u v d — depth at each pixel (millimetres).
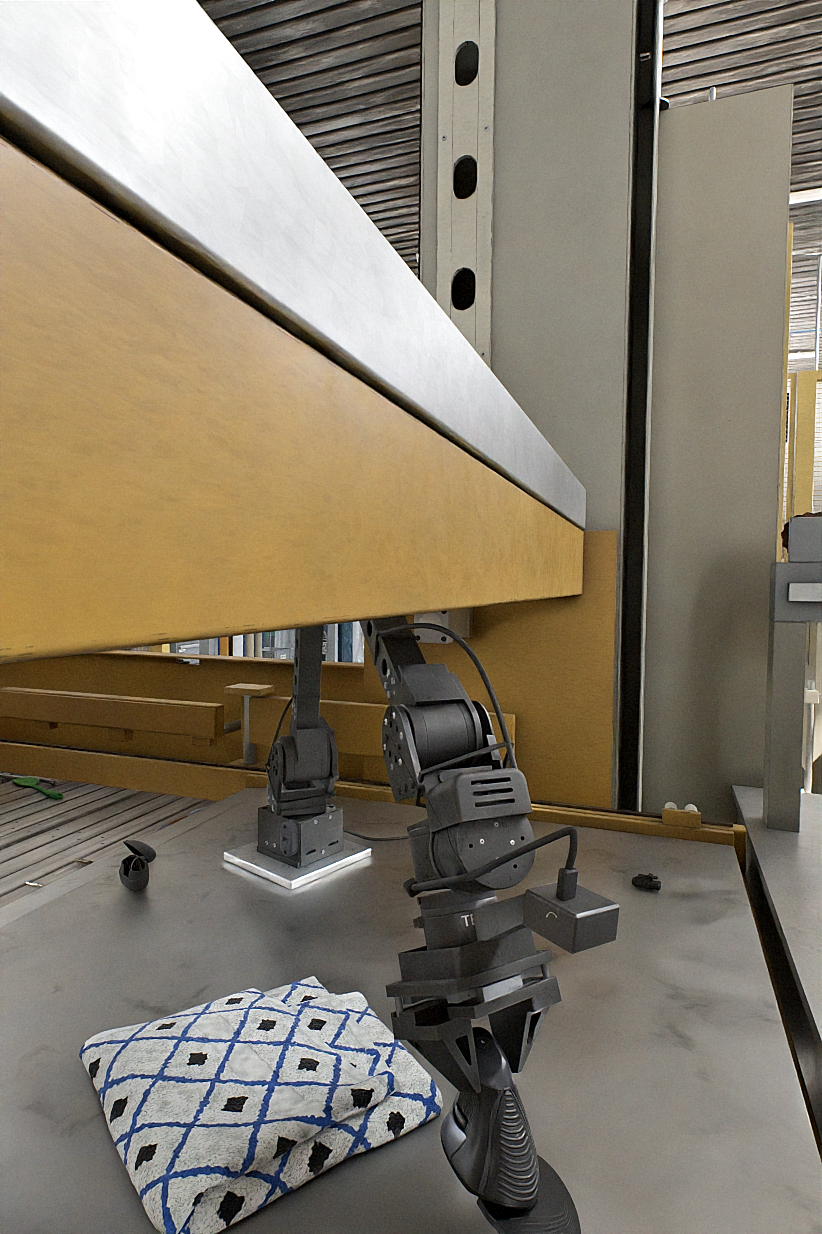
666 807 1159
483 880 435
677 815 1137
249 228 234
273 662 1712
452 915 478
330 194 289
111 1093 534
